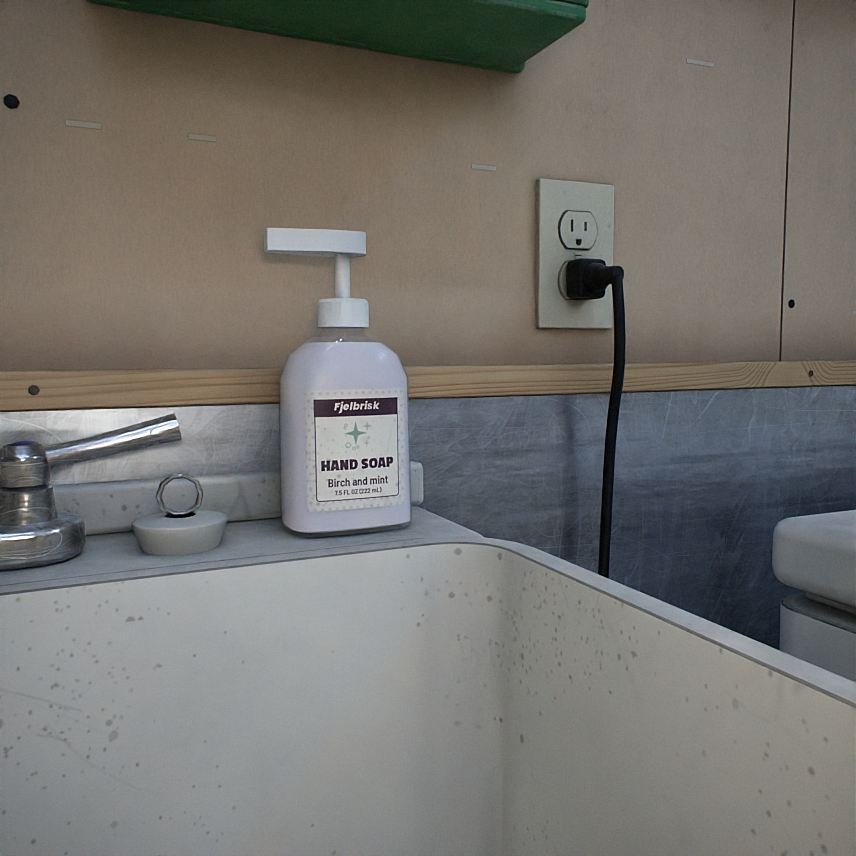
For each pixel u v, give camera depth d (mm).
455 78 570
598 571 589
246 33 509
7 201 461
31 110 463
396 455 451
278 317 530
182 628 374
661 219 653
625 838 321
